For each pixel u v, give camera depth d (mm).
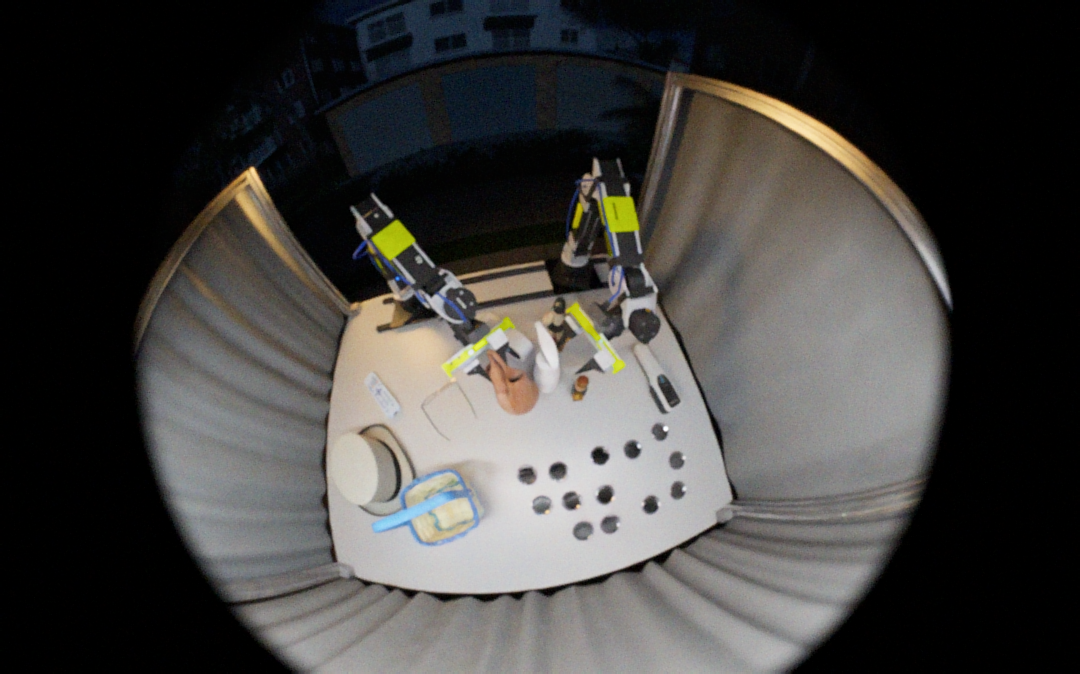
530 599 341
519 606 333
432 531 418
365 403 626
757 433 415
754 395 430
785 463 302
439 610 298
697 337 642
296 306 521
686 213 556
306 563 243
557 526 474
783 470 305
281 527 238
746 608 110
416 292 417
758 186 289
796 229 239
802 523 184
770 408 381
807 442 252
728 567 240
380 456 472
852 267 139
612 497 502
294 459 399
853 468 123
